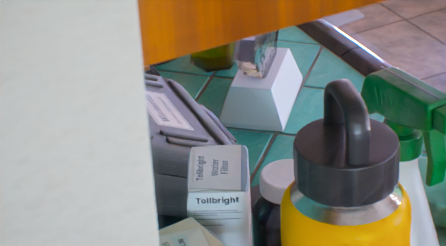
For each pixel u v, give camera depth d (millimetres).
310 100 1353
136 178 486
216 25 567
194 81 1406
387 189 761
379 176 747
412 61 3369
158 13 549
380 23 3592
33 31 433
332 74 1405
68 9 436
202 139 1124
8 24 427
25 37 433
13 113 445
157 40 556
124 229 495
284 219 785
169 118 1152
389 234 763
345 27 3580
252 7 572
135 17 451
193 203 892
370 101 868
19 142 452
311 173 752
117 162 478
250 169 1233
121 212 490
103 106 462
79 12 438
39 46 437
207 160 926
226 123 1308
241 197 889
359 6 603
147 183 489
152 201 495
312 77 1401
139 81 465
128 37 453
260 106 1292
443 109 807
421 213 880
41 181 465
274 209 1002
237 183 895
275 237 1004
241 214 896
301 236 771
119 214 490
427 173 839
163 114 1157
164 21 553
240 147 940
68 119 458
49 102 450
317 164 746
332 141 768
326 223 761
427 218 884
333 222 760
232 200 890
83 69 450
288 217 780
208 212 896
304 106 1342
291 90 1344
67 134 460
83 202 479
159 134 1104
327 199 756
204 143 1113
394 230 765
